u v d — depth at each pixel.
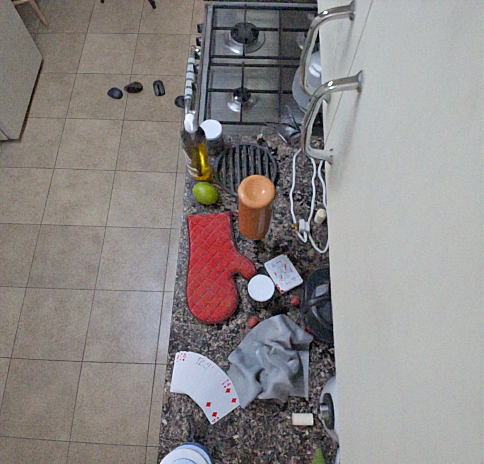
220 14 1.460
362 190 0.367
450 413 0.199
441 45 0.222
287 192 1.152
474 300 0.183
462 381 0.190
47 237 2.072
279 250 1.087
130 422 1.753
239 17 1.454
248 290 0.964
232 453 0.910
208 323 1.000
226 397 0.946
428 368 0.227
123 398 1.789
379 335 0.310
